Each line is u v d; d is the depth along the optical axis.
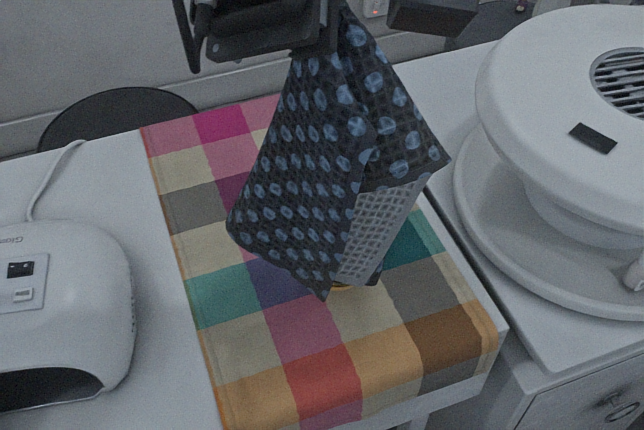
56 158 0.811
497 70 0.658
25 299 0.576
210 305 0.682
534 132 0.596
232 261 0.719
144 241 0.740
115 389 0.622
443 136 0.852
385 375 0.631
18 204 0.779
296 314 0.674
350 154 0.409
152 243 0.738
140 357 0.644
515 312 0.675
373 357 0.639
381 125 0.415
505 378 0.768
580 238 0.706
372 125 0.404
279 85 2.076
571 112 0.607
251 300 0.686
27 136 1.877
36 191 0.782
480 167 0.781
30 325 0.567
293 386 0.620
